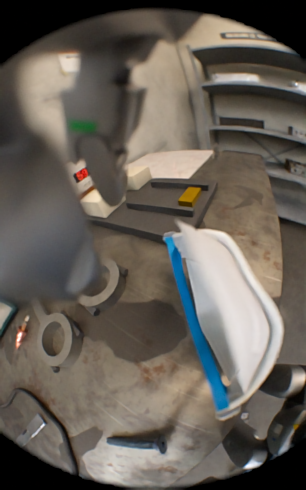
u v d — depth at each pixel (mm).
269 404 308
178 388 94
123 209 300
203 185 271
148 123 725
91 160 51
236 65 424
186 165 469
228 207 255
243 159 451
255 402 366
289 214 1095
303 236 1023
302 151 757
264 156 1139
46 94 206
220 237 99
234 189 297
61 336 154
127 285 193
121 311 168
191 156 555
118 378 110
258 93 559
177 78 724
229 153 534
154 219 247
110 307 175
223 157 494
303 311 624
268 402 323
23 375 101
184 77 791
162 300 167
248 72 433
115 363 123
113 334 149
